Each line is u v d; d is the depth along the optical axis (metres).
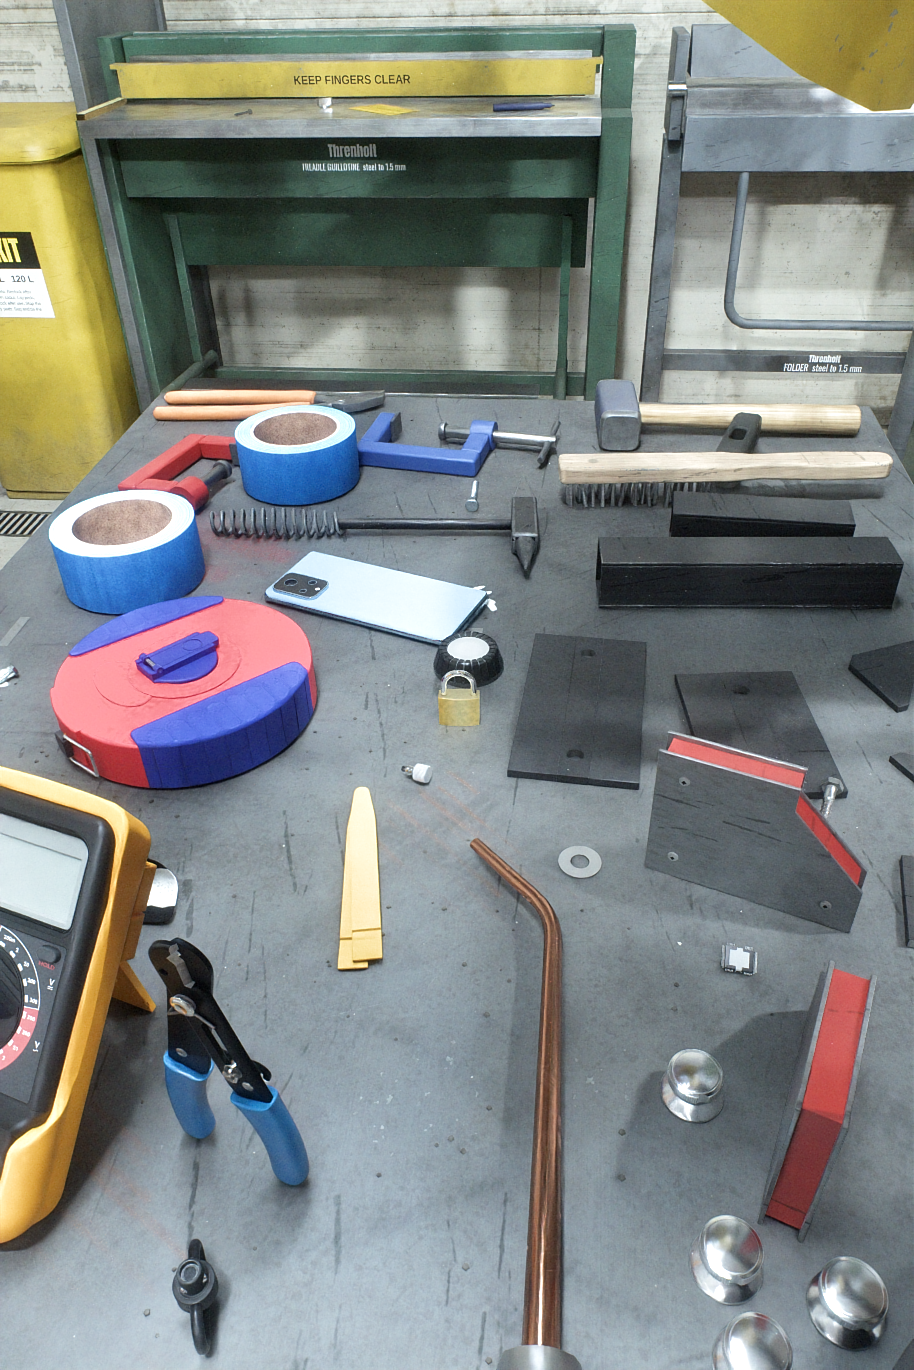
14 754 0.644
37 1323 0.381
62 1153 0.402
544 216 2.521
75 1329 0.379
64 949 0.392
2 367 2.579
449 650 0.699
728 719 0.649
